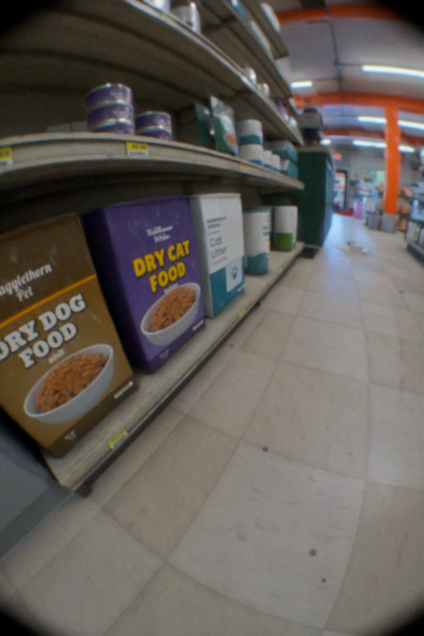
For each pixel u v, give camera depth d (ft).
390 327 2.397
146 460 1.337
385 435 1.228
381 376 1.741
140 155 0.842
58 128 0.945
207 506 1.043
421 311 2.642
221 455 1.357
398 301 2.991
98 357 1.023
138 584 0.592
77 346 0.903
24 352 0.674
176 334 1.587
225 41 1.438
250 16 1.313
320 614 0.365
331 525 0.813
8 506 0.495
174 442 1.469
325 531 0.791
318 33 3.323
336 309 2.935
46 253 0.696
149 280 1.228
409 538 0.549
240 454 1.350
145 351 1.344
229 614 0.455
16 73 0.477
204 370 2.138
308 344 2.325
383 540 0.616
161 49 0.777
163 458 1.353
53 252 0.722
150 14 0.402
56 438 0.844
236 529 0.902
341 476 1.070
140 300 1.209
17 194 0.836
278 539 0.814
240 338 2.551
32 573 0.460
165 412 1.720
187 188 2.721
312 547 0.728
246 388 1.887
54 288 0.753
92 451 0.937
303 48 4.596
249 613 0.451
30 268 0.648
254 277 2.915
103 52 0.679
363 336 2.319
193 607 0.496
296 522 0.884
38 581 0.430
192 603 0.517
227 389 1.899
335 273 4.253
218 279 1.934
